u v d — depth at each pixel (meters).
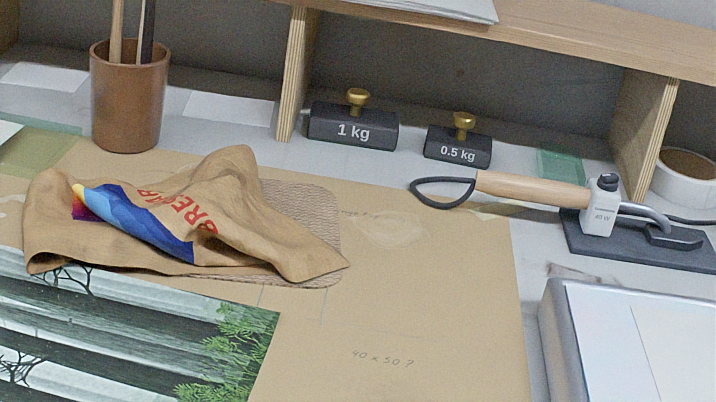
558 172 1.049
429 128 1.047
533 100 1.159
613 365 0.658
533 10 0.990
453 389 0.676
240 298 0.739
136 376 0.633
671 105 0.946
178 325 0.693
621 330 0.701
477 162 1.017
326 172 0.960
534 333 0.756
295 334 0.708
